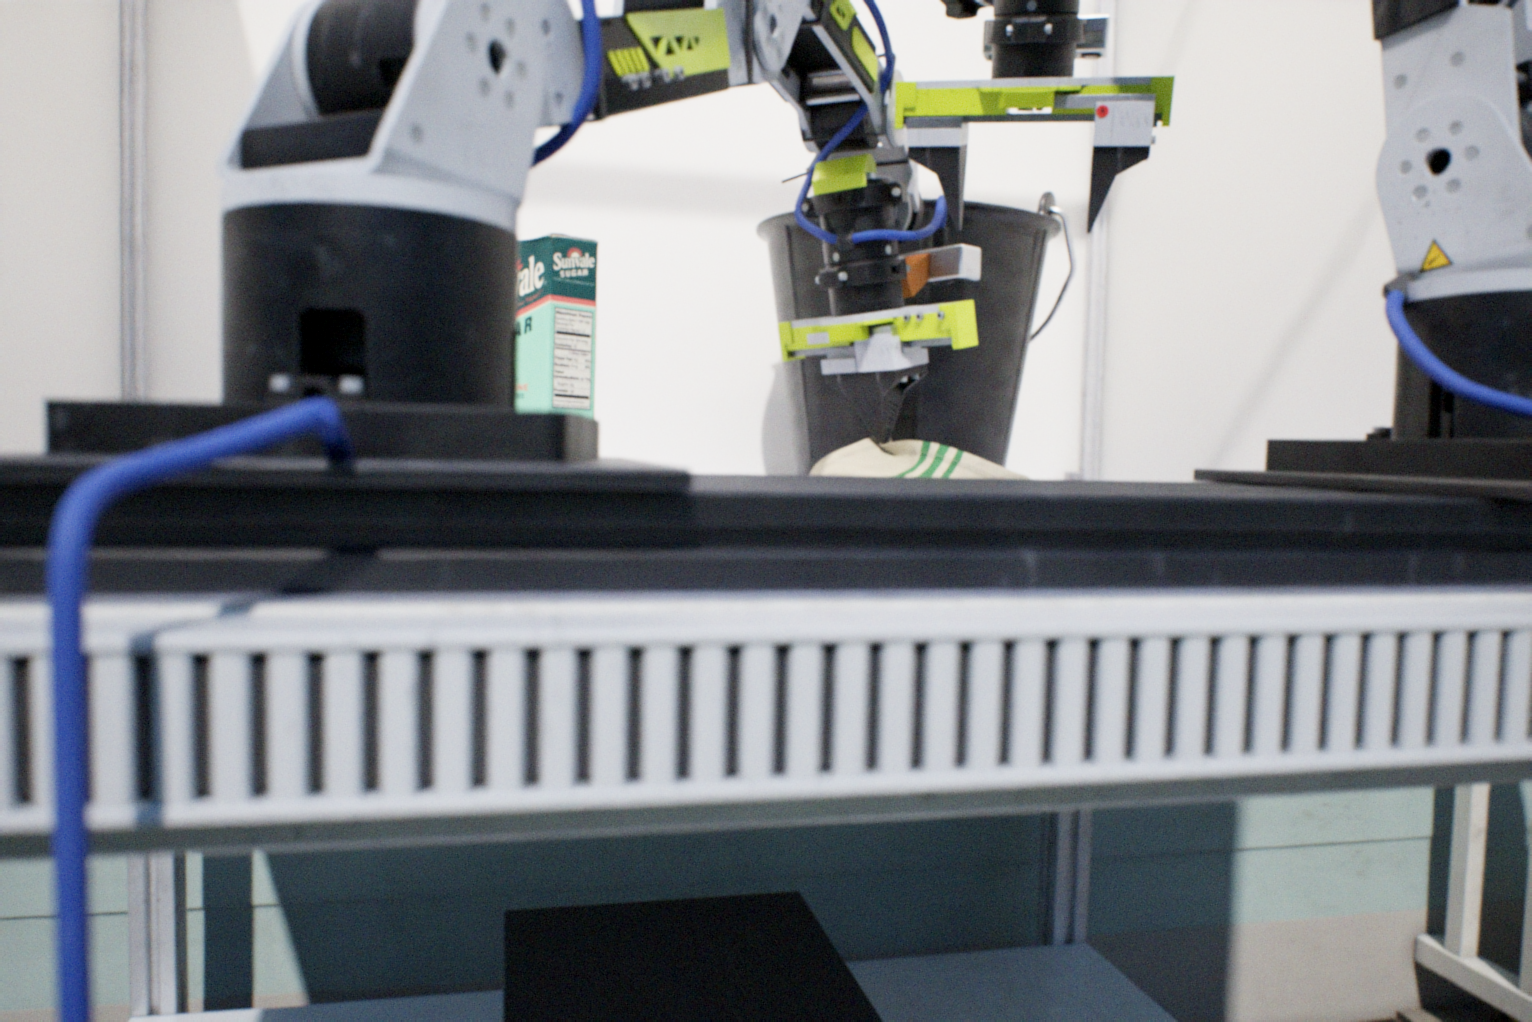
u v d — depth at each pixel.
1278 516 0.356
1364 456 0.459
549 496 0.306
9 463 0.263
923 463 0.834
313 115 0.373
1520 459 0.397
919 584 0.331
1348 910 1.673
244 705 0.253
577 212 1.284
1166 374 1.281
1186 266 1.244
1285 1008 1.660
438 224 0.331
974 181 1.386
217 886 1.345
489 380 0.350
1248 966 1.642
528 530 0.310
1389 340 0.953
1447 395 0.473
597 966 0.731
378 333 0.324
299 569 0.293
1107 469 1.406
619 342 1.304
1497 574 0.376
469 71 0.354
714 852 1.468
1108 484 0.443
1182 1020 1.625
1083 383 1.428
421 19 0.345
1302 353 1.059
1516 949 1.740
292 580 0.293
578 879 1.433
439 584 0.301
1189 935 1.618
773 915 0.817
